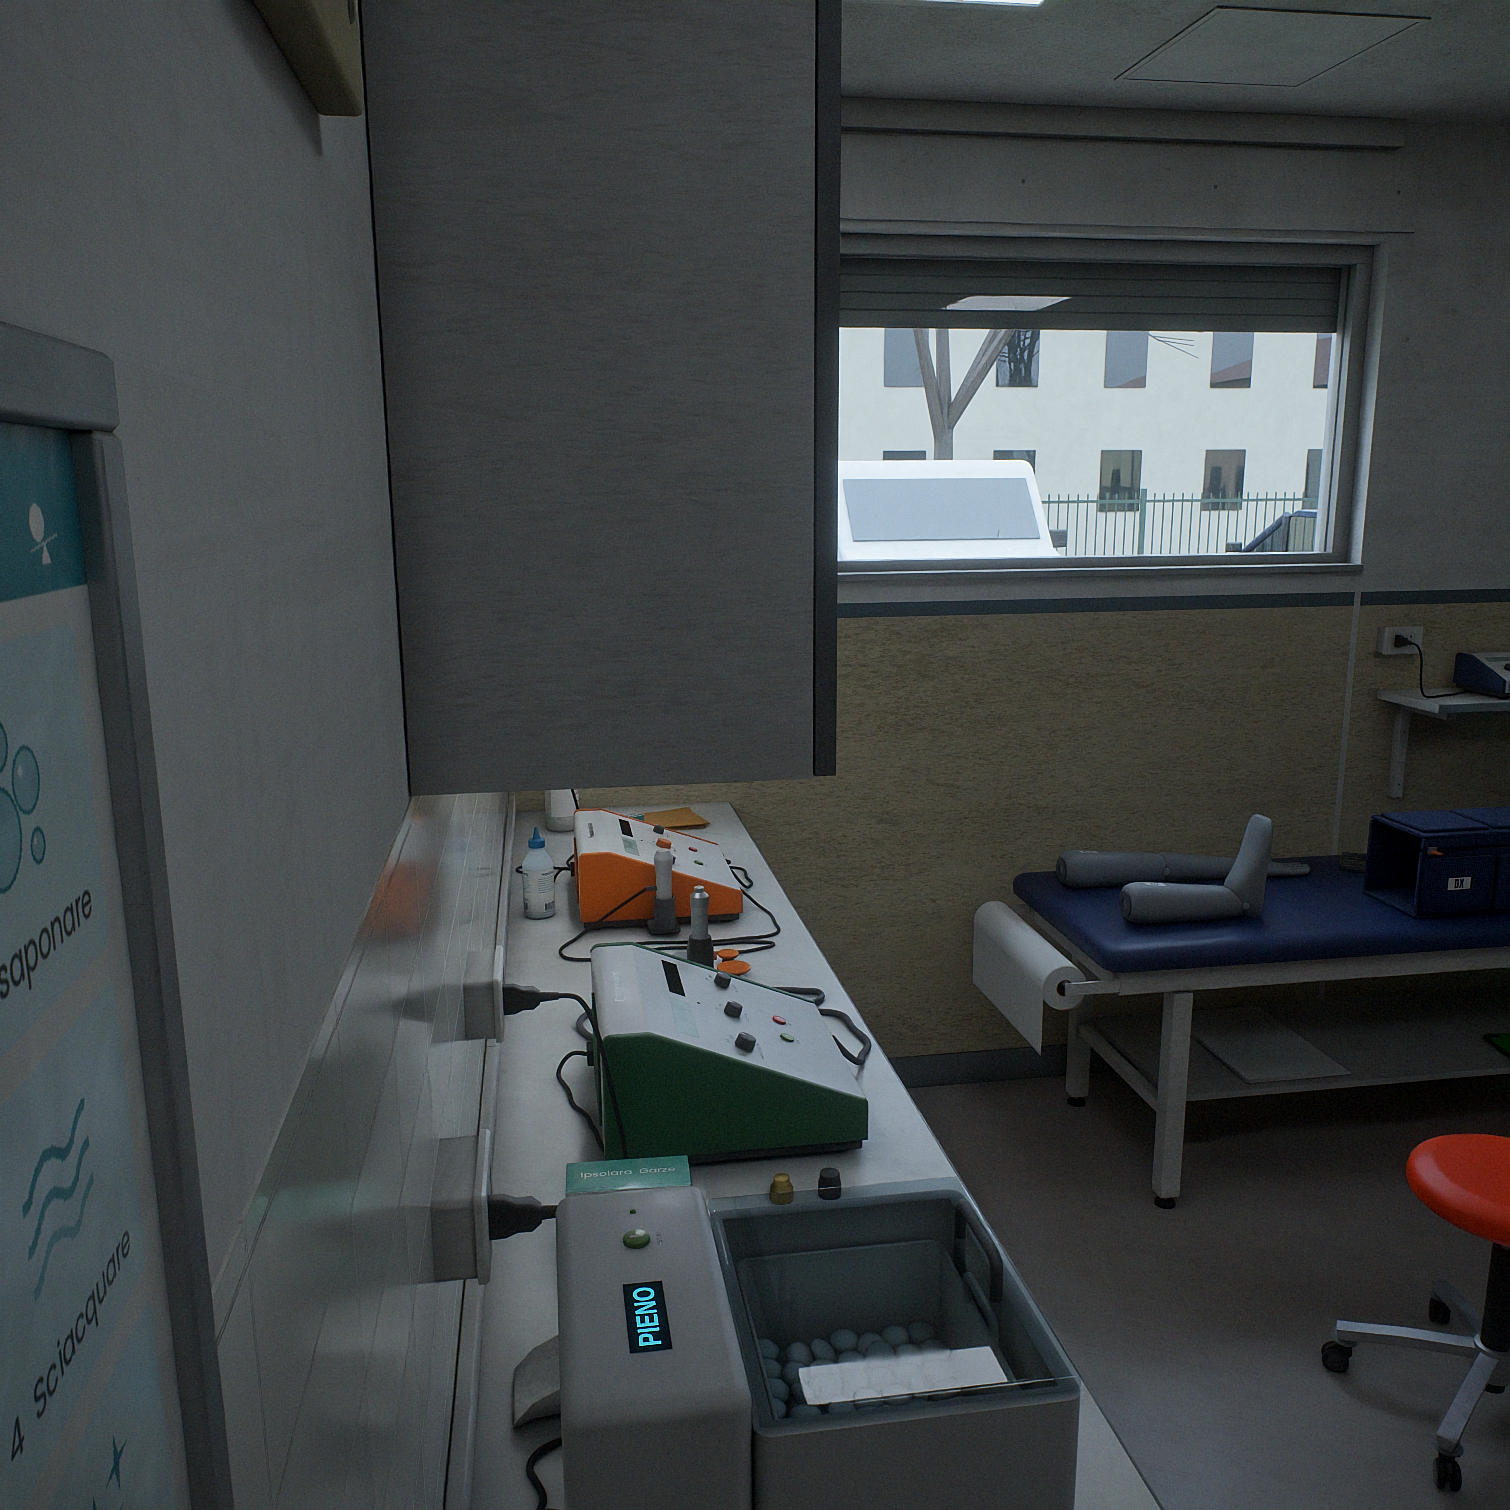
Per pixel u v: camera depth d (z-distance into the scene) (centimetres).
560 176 92.5
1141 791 373.8
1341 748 381.3
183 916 37.9
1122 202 336.6
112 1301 29.0
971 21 267.7
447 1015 125.4
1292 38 278.3
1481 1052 338.8
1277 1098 372.6
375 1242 72.3
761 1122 163.3
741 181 94.5
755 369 97.4
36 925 25.6
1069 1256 297.2
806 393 98.4
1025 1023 315.7
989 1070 383.4
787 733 103.6
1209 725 373.0
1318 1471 232.1
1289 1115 362.5
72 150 31.2
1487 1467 232.8
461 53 89.9
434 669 98.2
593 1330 86.2
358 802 73.6
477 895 183.3
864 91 314.8
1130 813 374.7
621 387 96.1
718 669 101.7
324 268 69.2
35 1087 25.3
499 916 245.8
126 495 30.4
